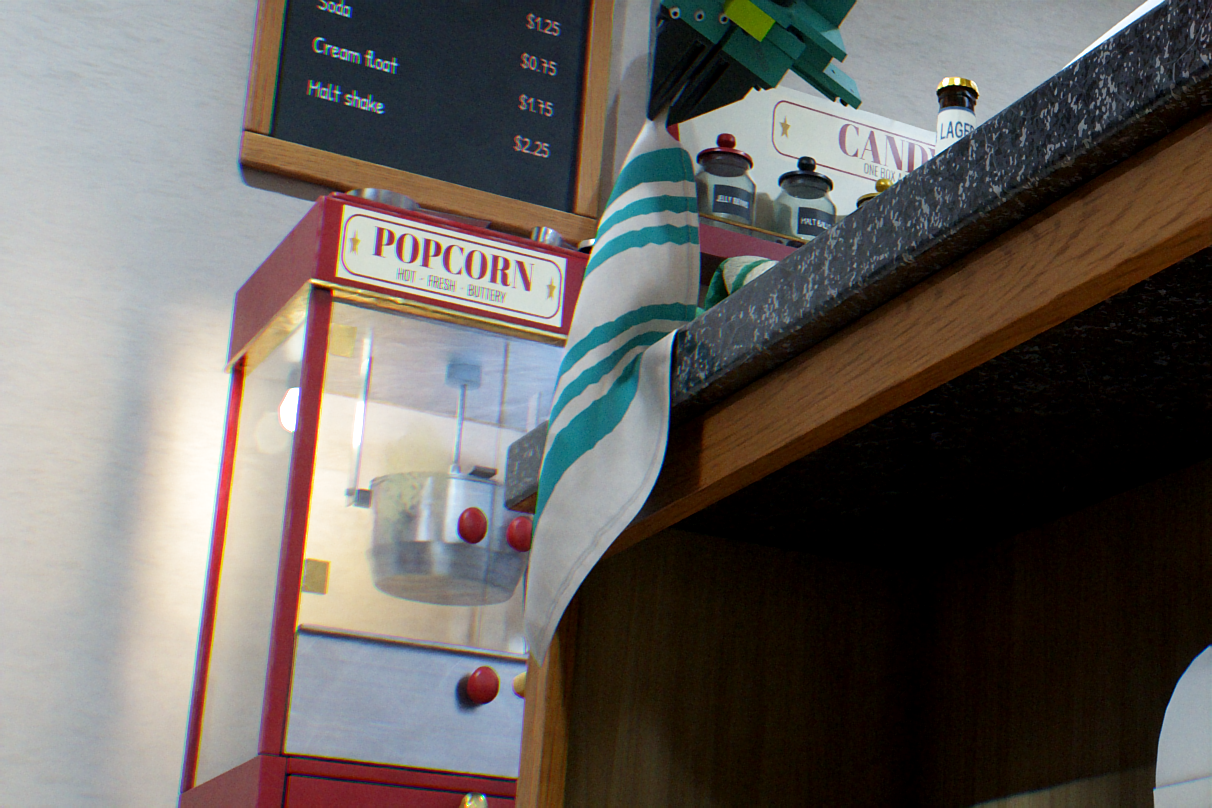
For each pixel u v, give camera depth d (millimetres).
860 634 1617
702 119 3420
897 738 1617
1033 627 1518
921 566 1644
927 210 1077
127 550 2824
